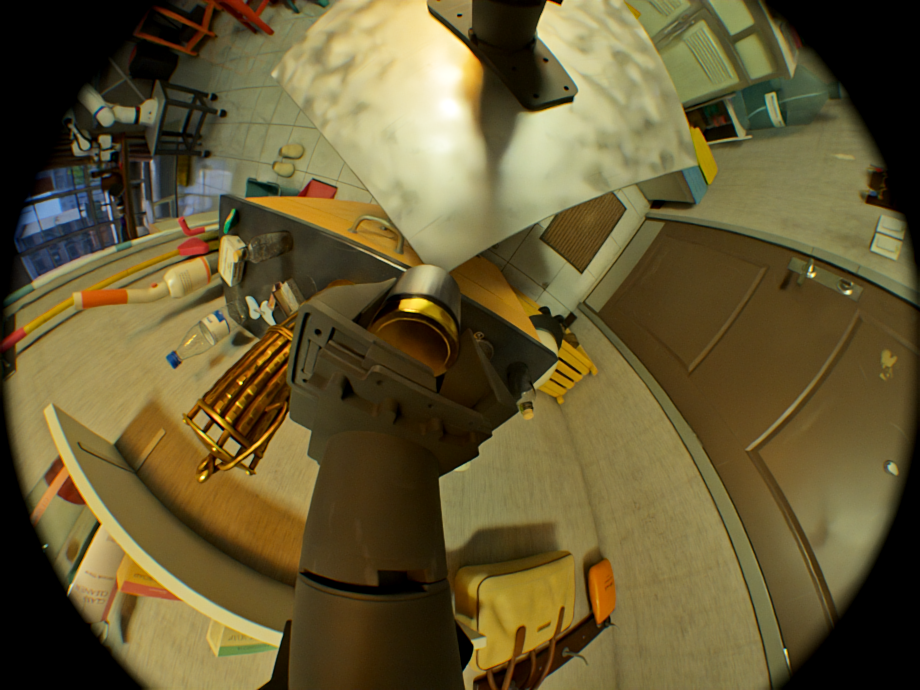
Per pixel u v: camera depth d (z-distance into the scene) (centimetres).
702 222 32.9
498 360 32.1
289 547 12.4
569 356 79.2
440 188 14.9
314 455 7.5
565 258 97.8
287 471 21.3
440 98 8.3
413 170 13.6
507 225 17.1
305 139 46.7
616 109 6.0
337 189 73.2
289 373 6.4
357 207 49.7
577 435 77.3
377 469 5.3
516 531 34.8
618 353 74.4
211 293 25.7
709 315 33.4
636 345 65.9
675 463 31.4
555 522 40.6
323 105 6.6
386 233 37.9
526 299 105.6
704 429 26.7
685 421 33.9
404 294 12.8
